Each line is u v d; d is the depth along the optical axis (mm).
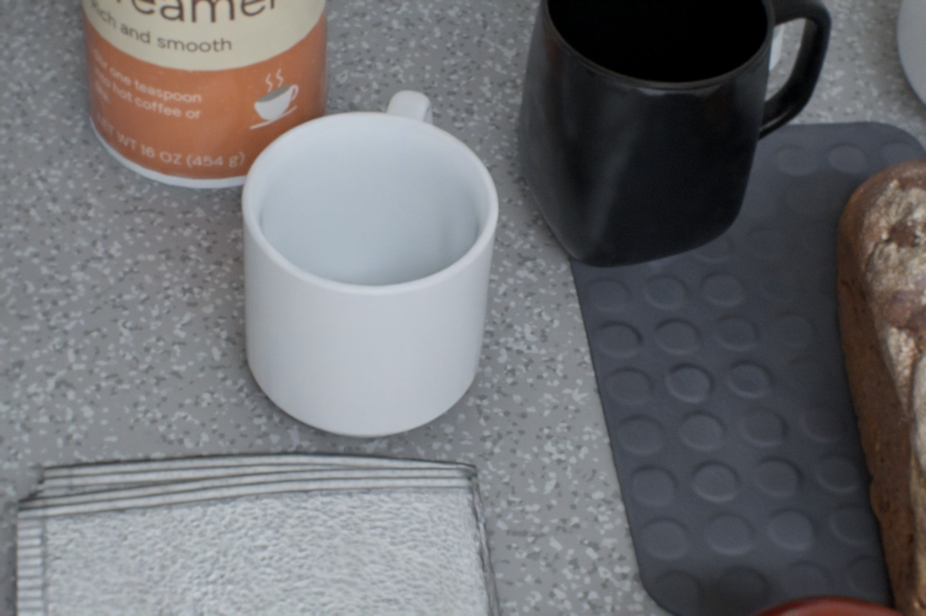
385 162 700
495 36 857
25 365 723
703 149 717
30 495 681
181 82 746
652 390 731
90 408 712
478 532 676
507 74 841
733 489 704
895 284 643
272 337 672
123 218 773
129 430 707
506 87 836
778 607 567
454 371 685
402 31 855
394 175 704
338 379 669
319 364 666
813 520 698
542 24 712
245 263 670
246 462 685
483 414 722
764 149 819
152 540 657
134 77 751
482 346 743
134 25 733
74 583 644
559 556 684
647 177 719
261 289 661
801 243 785
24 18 845
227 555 654
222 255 764
